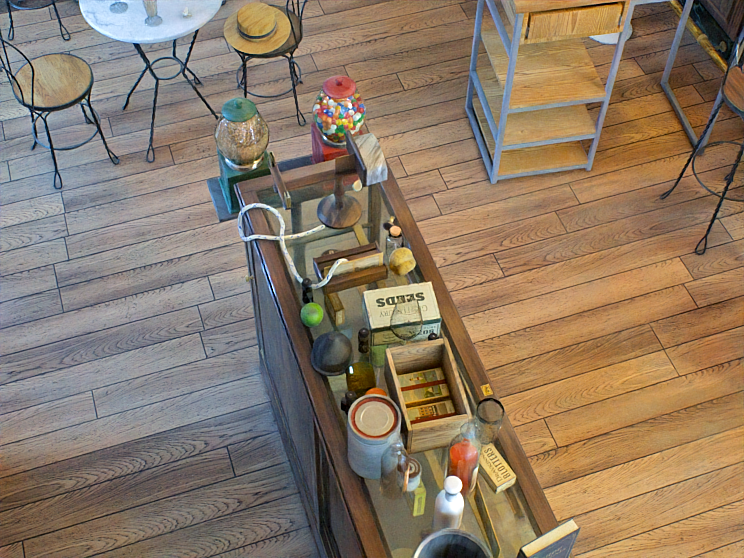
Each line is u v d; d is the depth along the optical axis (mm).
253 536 3662
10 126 4889
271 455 3855
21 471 3810
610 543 3653
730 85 3998
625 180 4701
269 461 3840
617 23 4051
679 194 4651
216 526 3684
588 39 5288
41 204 4595
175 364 4094
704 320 4235
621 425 3939
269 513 3715
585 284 4343
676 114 4961
